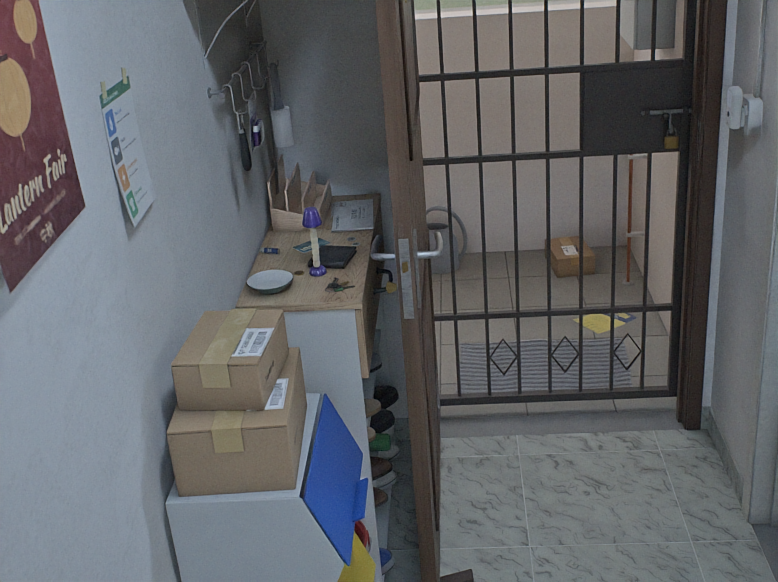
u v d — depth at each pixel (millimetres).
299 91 2846
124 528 1508
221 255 2188
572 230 4641
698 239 2968
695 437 3210
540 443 3243
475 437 3302
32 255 1199
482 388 3571
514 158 3053
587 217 4611
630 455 3147
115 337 1508
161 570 1673
